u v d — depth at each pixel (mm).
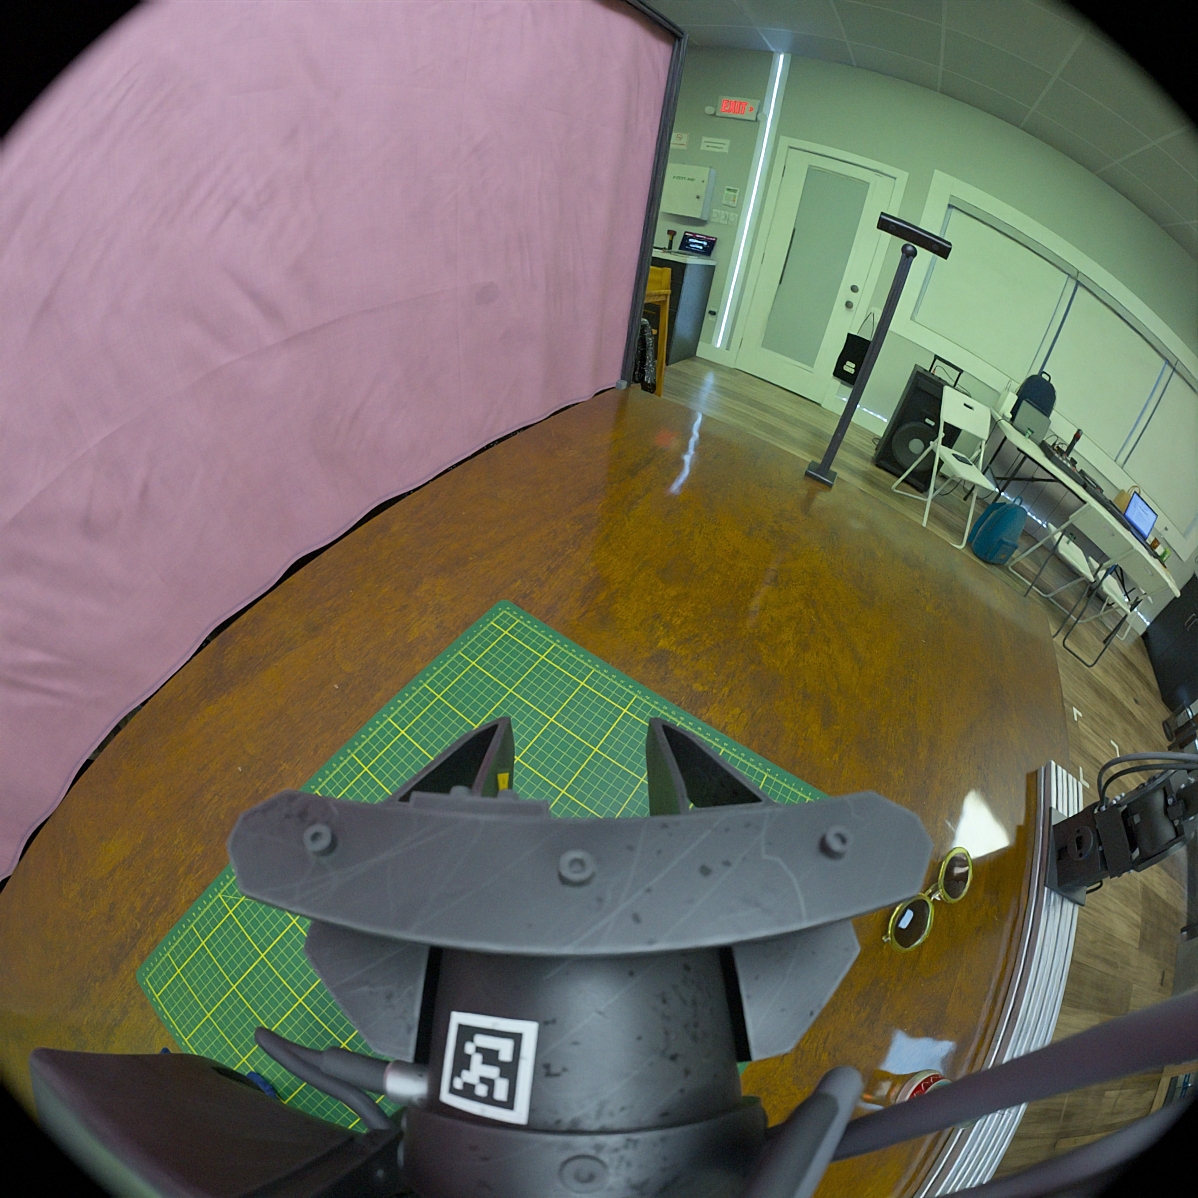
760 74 1408
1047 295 1439
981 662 519
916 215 1693
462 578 506
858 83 1125
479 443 688
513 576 517
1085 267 1056
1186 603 1420
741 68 1422
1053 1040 425
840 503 729
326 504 486
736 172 2161
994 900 292
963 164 1184
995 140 876
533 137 364
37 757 182
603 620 490
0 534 117
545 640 461
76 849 189
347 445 477
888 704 456
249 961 207
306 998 204
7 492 114
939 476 2727
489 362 601
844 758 407
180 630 357
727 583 551
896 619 551
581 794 361
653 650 472
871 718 441
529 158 388
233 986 186
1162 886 651
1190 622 1339
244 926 226
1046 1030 148
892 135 1332
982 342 2017
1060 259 1171
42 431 130
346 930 63
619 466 699
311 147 194
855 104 1282
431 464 614
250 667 388
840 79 1166
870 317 2433
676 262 2504
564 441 735
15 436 104
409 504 585
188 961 182
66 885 156
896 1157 115
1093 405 1631
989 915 282
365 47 129
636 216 626
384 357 443
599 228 578
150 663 325
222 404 303
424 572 506
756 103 1609
